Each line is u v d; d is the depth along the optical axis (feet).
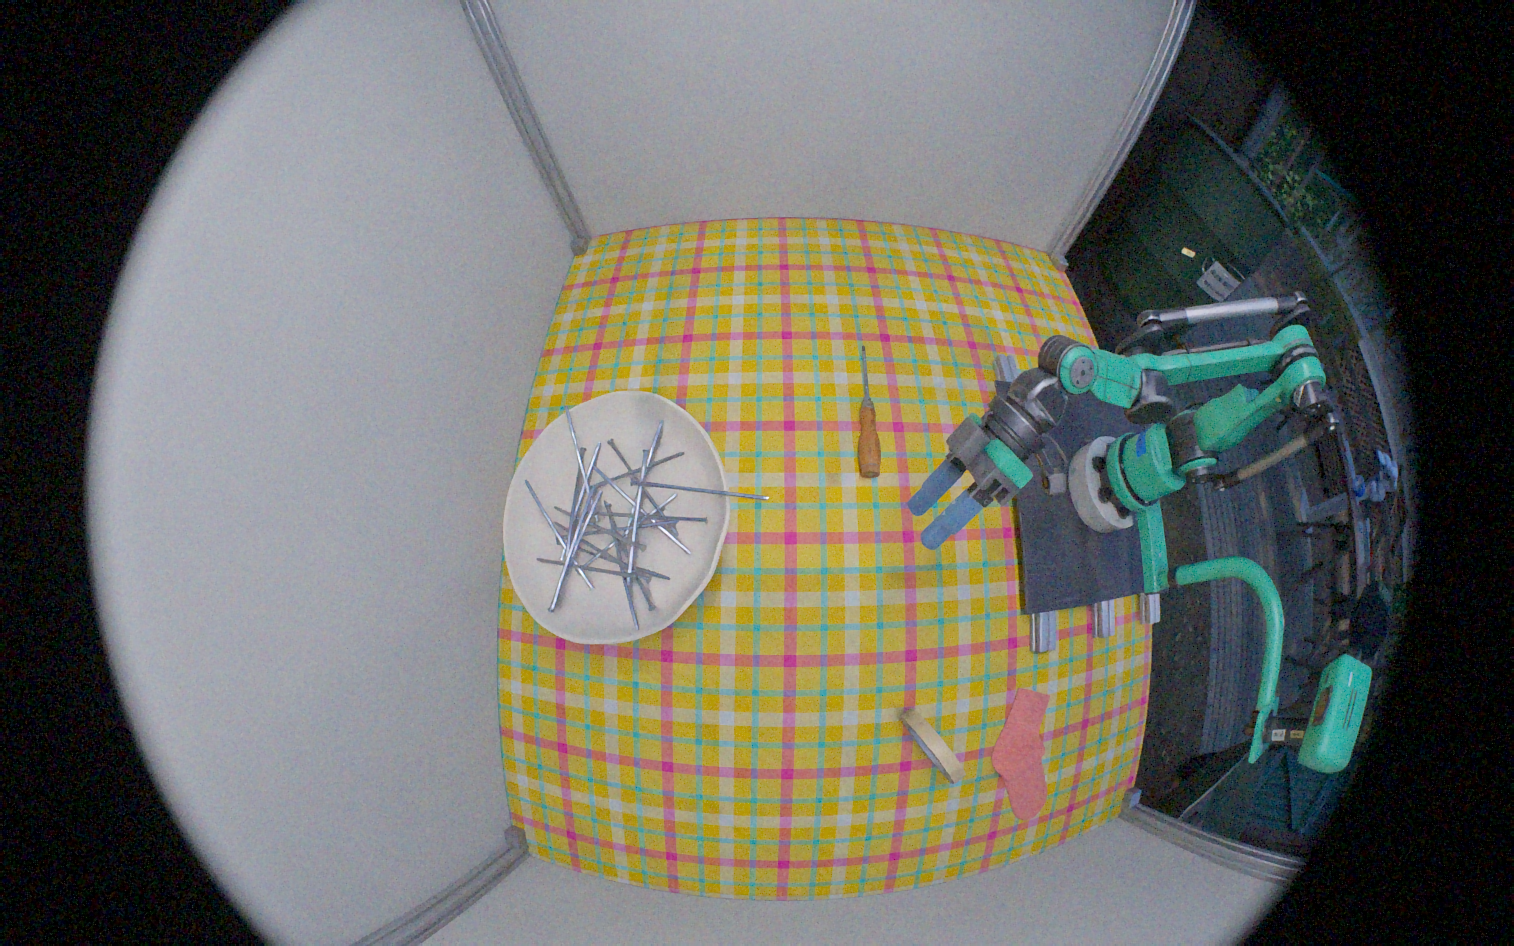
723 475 1.420
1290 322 0.291
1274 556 3.249
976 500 0.915
